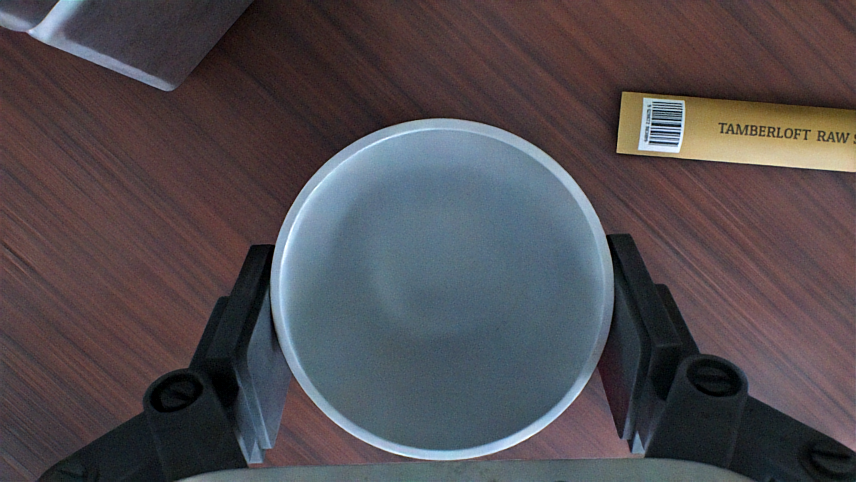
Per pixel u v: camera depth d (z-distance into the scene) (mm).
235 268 193
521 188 166
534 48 188
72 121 191
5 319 195
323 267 168
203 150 191
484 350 181
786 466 104
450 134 141
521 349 173
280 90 190
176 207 192
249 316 130
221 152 191
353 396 151
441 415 157
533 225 174
